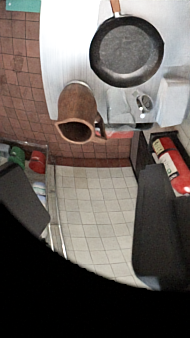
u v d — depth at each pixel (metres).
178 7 0.554
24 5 0.881
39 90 1.163
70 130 0.393
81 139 0.388
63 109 0.362
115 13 0.444
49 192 0.939
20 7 0.865
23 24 0.932
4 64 0.907
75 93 0.415
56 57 0.431
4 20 0.816
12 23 0.870
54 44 0.416
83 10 0.428
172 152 0.726
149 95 0.631
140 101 0.557
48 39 0.402
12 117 1.047
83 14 0.432
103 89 0.542
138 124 1.049
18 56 0.976
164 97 0.593
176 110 0.628
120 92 0.574
